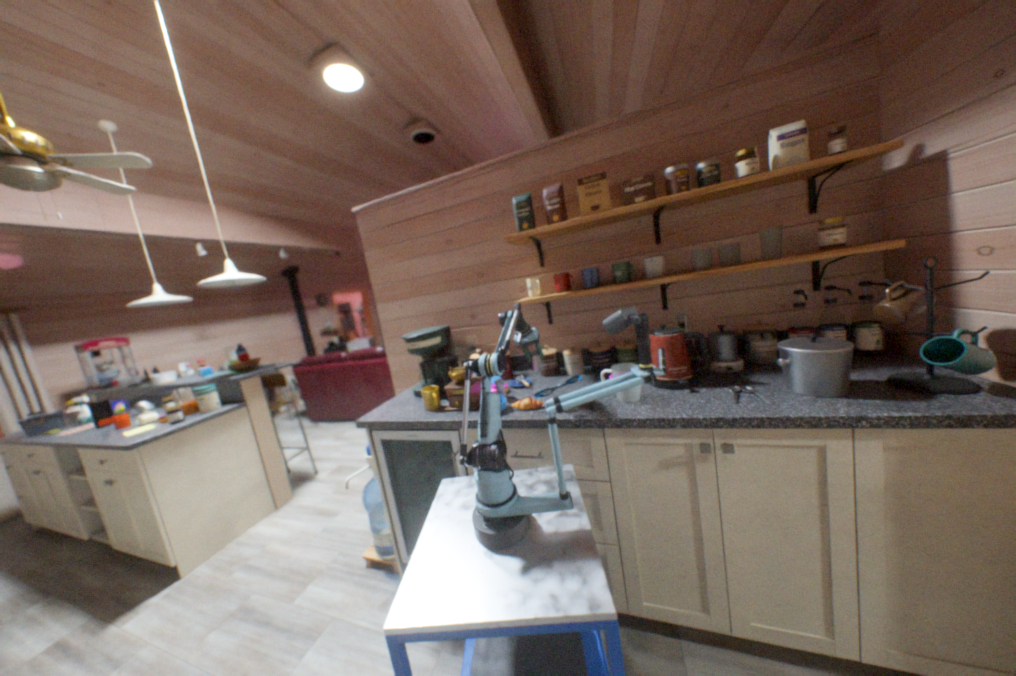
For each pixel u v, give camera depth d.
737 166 1.168
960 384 0.823
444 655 1.197
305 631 1.388
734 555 0.972
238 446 2.183
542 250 1.614
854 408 0.826
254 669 1.269
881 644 0.878
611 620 0.572
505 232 1.661
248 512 2.191
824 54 1.134
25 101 2.219
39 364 3.262
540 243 1.601
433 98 3.552
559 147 1.498
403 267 1.922
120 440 1.809
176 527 1.838
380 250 1.959
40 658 1.486
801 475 0.879
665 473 1.008
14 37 1.988
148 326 4.070
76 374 3.478
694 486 0.984
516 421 1.134
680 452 0.980
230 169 3.513
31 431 2.389
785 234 1.262
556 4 1.613
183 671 1.310
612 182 1.444
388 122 4.375
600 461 1.070
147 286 4.042
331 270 6.488
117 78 2.411
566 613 0.583
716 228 1.338
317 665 1.242
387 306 2.016
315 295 6.478
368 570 1.655
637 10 1.484
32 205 2.520
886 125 1.097
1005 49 0.770
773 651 1.038
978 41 0.819
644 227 1.432
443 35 2.243
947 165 0.926
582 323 1.605
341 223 5.483
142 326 4.017
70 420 2.770
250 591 1.656
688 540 1.020
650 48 1.688
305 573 1.710
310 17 2.663
